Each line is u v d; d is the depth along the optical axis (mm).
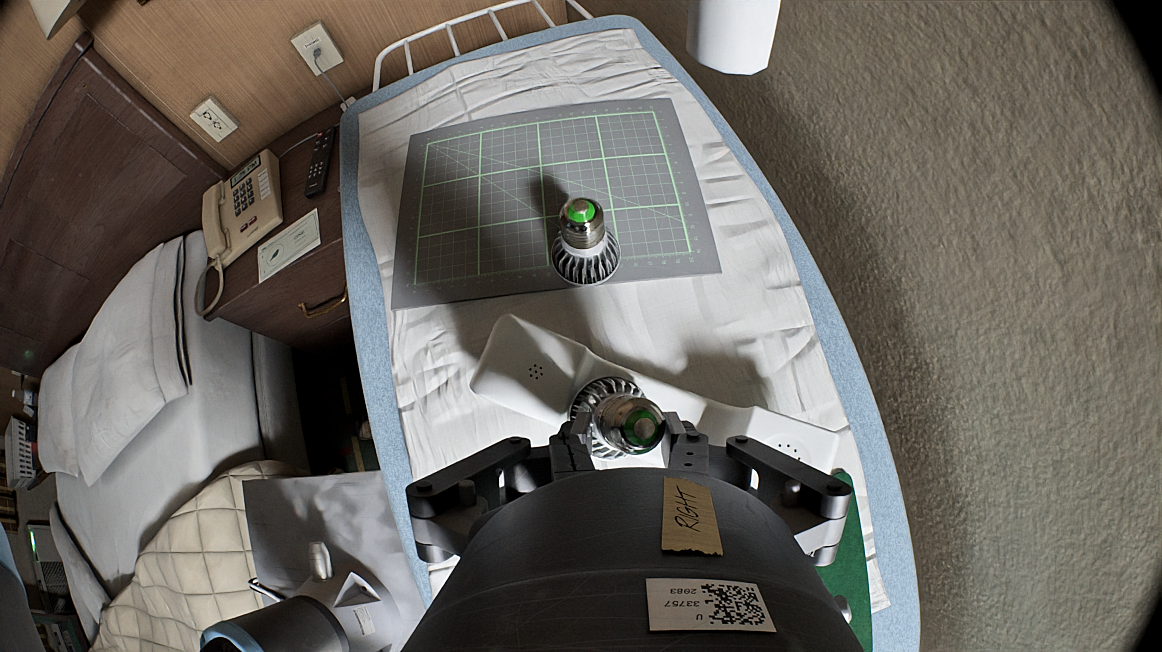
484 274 283
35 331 580
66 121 273
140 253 733
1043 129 68
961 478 191
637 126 303
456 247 292
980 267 149
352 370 1217
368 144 339
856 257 273
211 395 690
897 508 210
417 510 107
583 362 225
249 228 640
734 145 295
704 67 370
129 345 554
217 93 546
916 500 250
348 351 1092
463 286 283
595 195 290
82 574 474
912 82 143
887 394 277
